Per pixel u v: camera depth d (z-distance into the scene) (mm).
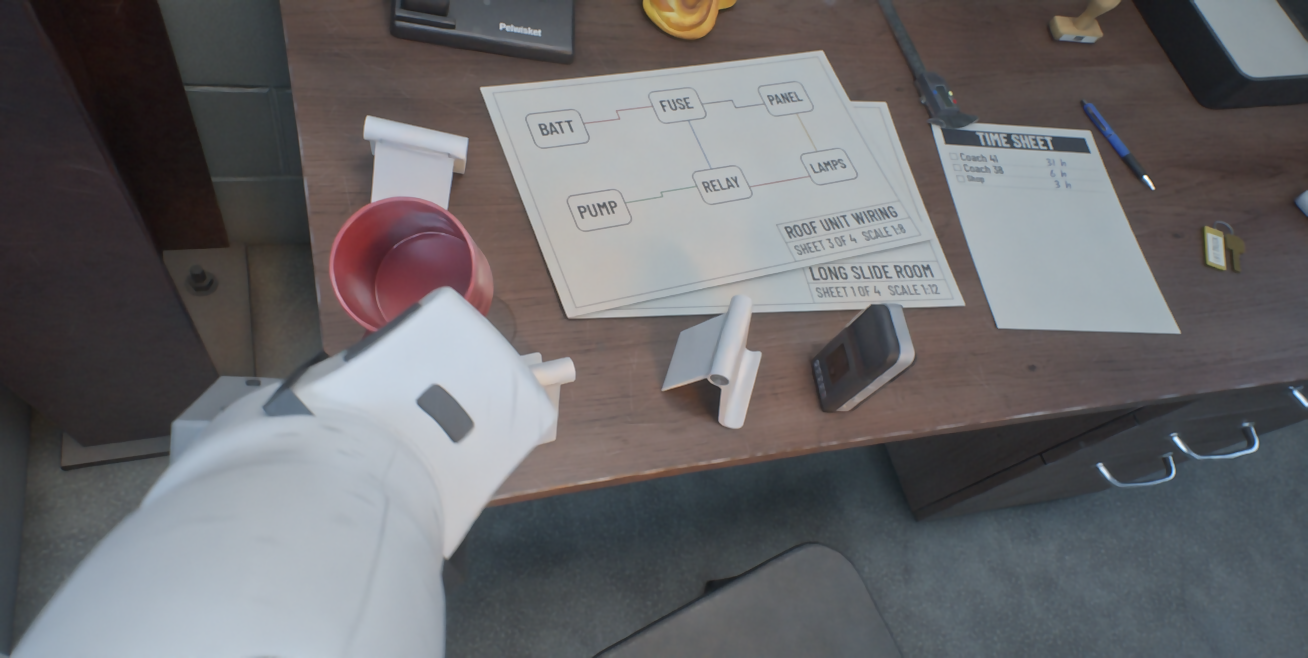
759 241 888
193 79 1192
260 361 1464
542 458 725
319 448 248
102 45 1104
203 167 1330
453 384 290
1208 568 1746
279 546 183
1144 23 1229
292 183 1422
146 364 1071
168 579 170
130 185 1295
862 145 994
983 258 959
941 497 1526
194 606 163
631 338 802
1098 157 1079
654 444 757
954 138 1037
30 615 1234
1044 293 955
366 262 546
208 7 1097
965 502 1488
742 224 894
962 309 919
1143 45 1206
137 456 1338
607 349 790
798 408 812
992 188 1014
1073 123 1101
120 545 193
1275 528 1829
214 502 199
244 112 1261
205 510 196
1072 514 1727
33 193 703
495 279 795
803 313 866
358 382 278
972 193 1003
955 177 1008
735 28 1036
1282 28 1281
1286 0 1307
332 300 745
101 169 688
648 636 937
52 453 1330
